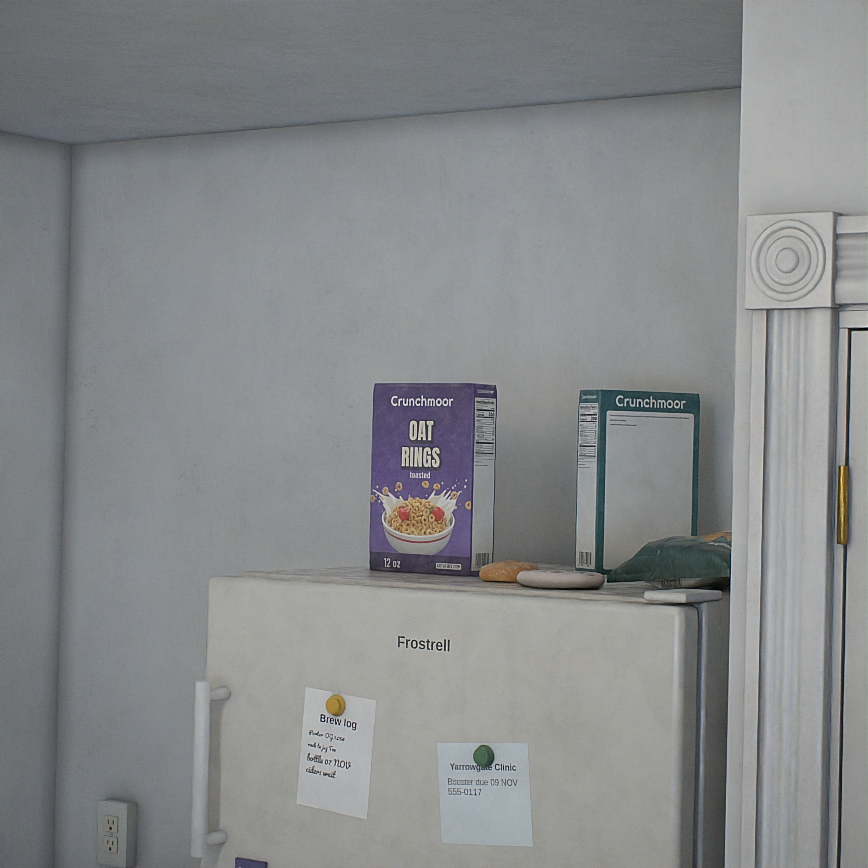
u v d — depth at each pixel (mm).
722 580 2916
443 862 2823
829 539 2487
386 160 3846
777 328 2520
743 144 2570
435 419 3175
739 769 2552
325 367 3912
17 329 4166
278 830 2979
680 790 2638
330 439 3901
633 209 3558
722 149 3469
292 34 3101
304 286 3944
